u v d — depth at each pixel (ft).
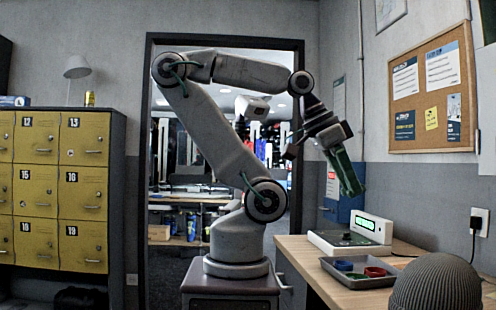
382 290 2.909
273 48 9.375
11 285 8.076
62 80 8.477
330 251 4.037
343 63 7.420
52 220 6.904
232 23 8.923
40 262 6.844
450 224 3.808
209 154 2.219
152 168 27.930
